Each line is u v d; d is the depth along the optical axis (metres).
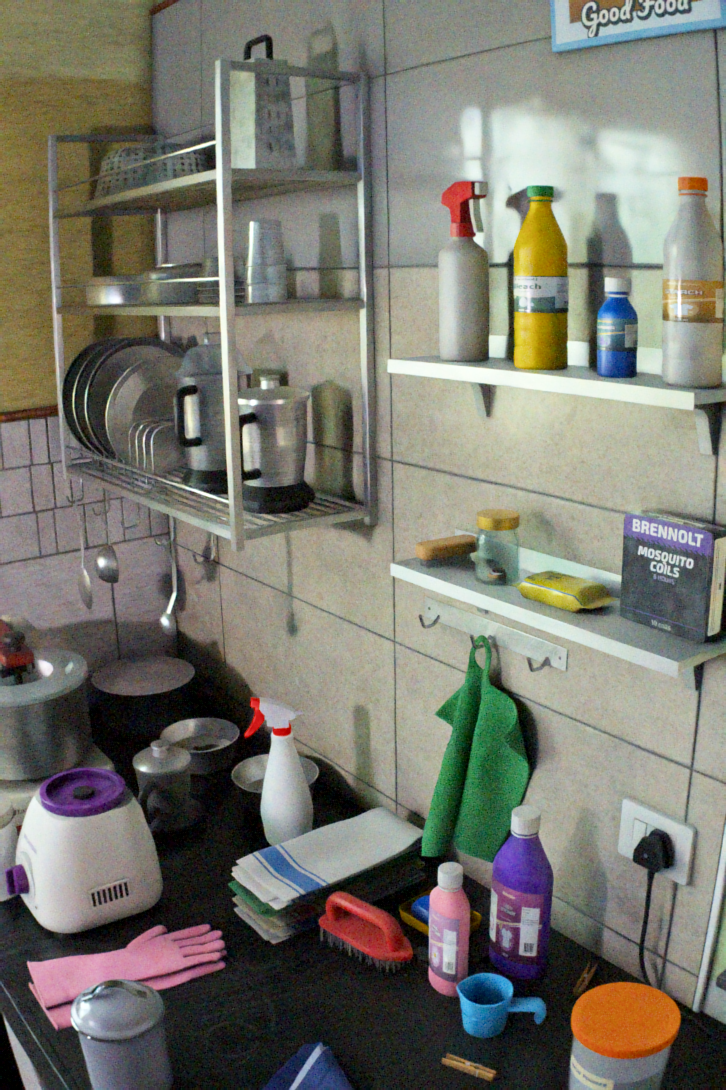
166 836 1.748
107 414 1.869
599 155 1.162
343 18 1.502
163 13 1.982
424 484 1.546
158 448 1.946
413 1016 1.284
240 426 1.538
